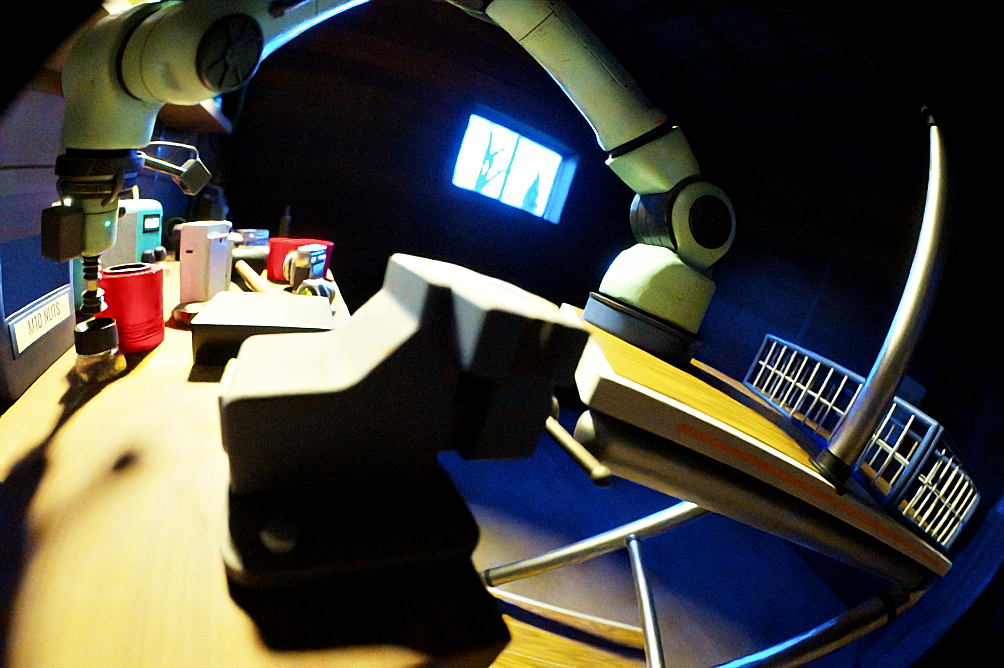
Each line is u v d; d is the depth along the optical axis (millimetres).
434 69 1506
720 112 2345
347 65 1323
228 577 131
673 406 217
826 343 1761
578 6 1324
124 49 53
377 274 2287
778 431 297
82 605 87
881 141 1144
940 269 100
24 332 144
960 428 862
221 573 131
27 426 137
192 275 362
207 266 374
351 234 2047
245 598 126
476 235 2379
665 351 389
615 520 1775
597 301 426
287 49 1118
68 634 75
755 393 530
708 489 238
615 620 1214
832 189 1398
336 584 146
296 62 1196
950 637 1113
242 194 1594
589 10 1356
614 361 264
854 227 1347
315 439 151
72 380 193
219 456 190
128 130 103
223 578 129
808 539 237
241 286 534
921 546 199
